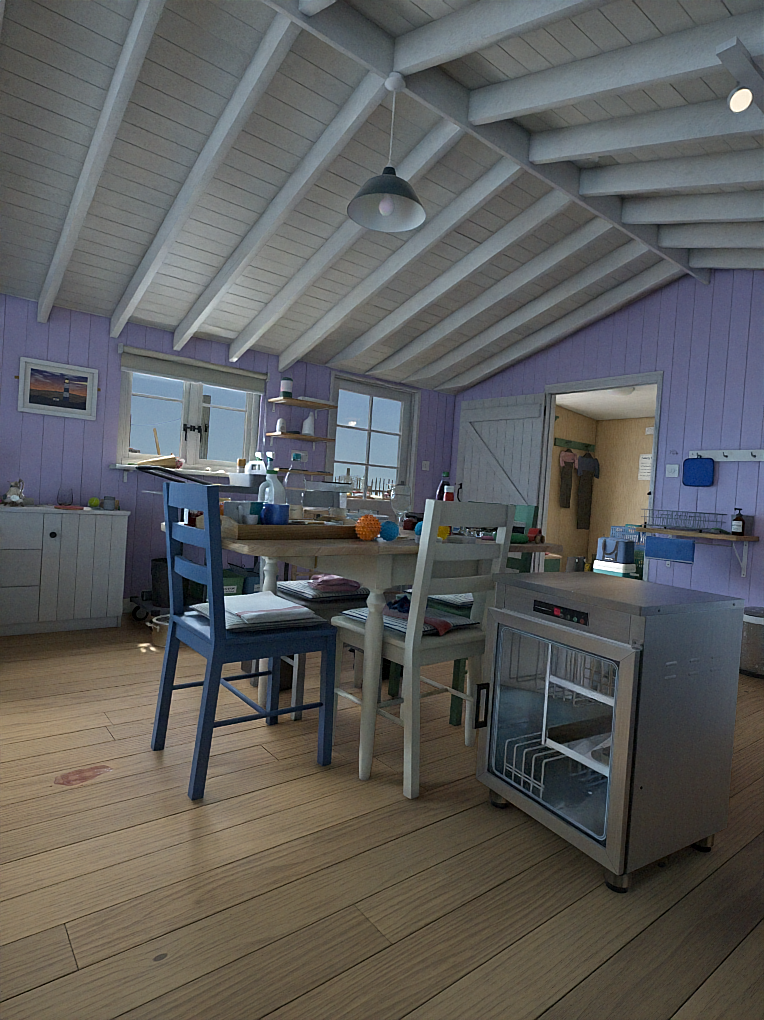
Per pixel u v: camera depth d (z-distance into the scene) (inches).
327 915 48.83
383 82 86.55
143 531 154.29
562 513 271.06
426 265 140.05
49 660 109.87
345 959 44.33
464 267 138.22
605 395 236.52
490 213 124.43
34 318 136.26
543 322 174.56
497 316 167.95
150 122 93.99
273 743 80.77
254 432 173.70
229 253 127.65
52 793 64.50
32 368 136.34
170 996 40.14
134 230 117.44
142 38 76.43
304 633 72.28
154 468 130.80
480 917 49.79
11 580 123.04
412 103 95.96
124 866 53.25
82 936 44.86
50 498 140.40
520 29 67.22
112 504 135.22
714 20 64.77
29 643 119.83
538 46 77.88
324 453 188.15
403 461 212.48
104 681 100.66
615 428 276.97
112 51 82.28
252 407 173.28
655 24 67.84
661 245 133.47
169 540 75.75
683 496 154.87
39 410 137.22
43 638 124.06
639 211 121.11
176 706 91.76
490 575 77.39
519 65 83.56
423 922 48.74
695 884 56.16
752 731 97.61
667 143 85.13
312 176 102.70
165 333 154.95
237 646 67.54
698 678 57.36
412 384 209.00
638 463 267.35
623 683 52.69
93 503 141.19
